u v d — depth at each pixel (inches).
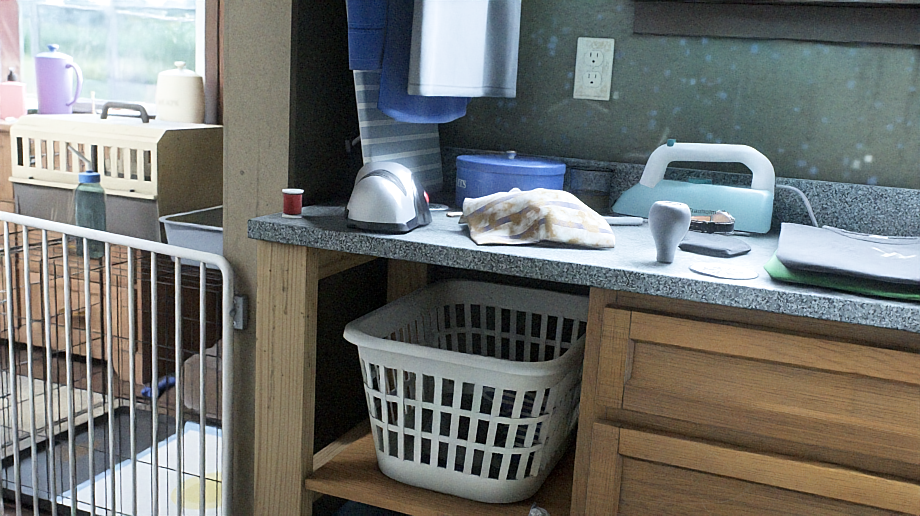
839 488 44.09
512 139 69.68
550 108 68.17
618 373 47.29
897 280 41.39
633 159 66.49
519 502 55.05
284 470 56.63
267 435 56.67
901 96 59.31
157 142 82.84
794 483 44.86
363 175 54.00
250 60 58.96
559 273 46.89
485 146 70.60
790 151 62.39
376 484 56.31
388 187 51.27
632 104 65.86
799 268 43.17
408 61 54.37
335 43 62.96
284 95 58.45
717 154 59.39
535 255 47.74
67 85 130.67
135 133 84.35
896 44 58.93
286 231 52.66
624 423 48.40
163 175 84.18
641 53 65.03
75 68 129.77
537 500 55.45
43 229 70.51
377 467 58.72
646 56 64.93
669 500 47.70
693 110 64.34
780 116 62.26
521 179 60.54
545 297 67.95
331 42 62.44
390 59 52.02
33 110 137.52
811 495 44.86
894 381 42.46
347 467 58.45
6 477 84.25
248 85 59.33
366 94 58.69
